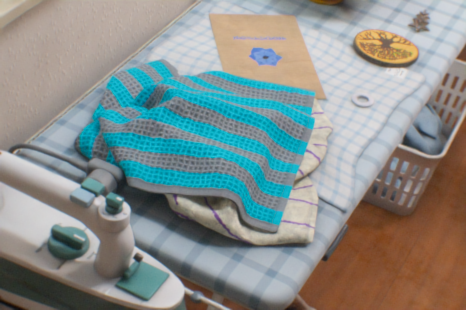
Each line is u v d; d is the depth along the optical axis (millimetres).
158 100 1191
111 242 917
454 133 2407
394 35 1460
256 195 1113
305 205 1125
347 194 1172
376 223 2461
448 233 2465
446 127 2772
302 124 1203
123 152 1117
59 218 1003
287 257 1079
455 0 1585
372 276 2314
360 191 1189
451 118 2753
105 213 907
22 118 1412
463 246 2434
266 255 1078
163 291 942
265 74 1349
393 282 2307
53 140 1187
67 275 943
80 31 1467
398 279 2316
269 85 1312
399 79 1380
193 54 1367
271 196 1121
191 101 1159
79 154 1172
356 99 1323
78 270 950
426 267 2360
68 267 952
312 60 1393
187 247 1073
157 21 1699
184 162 1107
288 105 1289
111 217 904
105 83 1293
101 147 1152
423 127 2644
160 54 1356
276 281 1049
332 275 2300
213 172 1093
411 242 2422
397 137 1284
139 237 1078
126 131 1135
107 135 1142
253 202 1105
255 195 1111
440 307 2262
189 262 1059
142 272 953
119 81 1239
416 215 2504
